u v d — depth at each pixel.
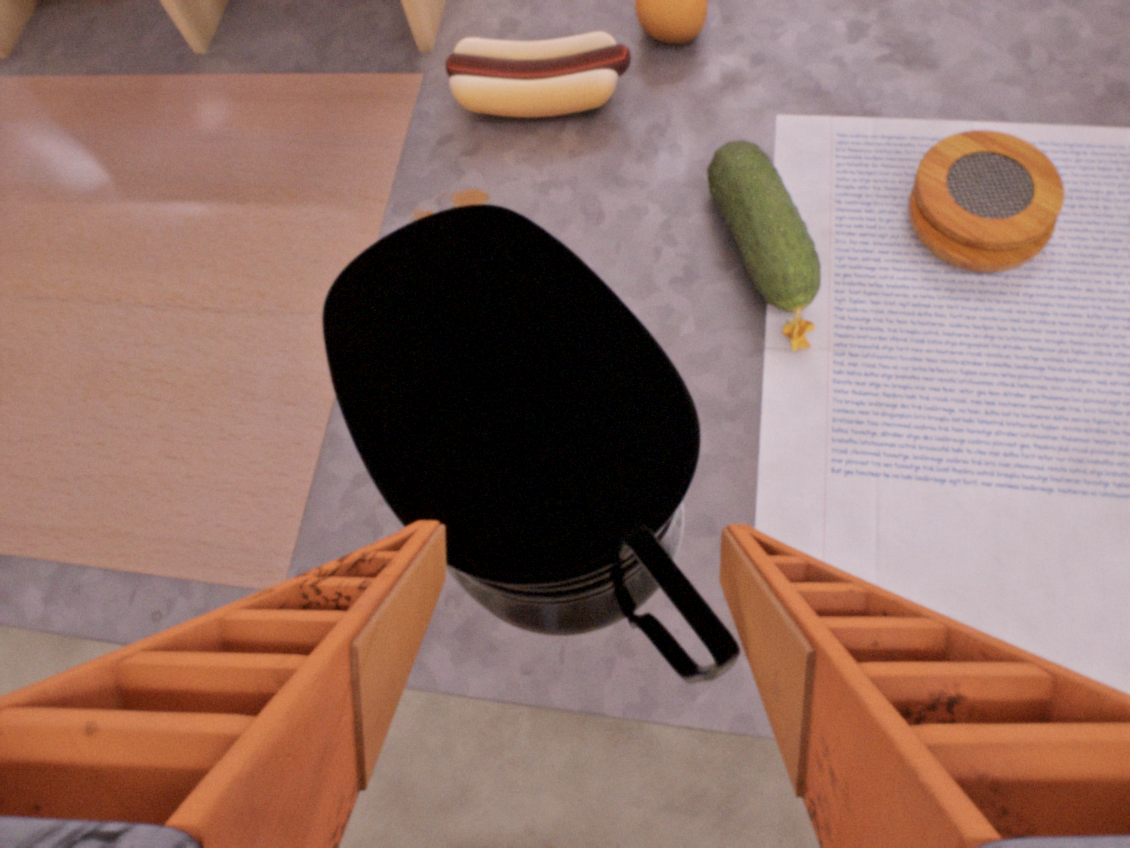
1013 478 0.501
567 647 0.495
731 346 0.560
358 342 0.181
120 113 0.722
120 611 0.538
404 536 0.140
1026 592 0.474
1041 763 0.069
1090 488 0.493
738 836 1.201
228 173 0.676
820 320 0.559
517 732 1.296
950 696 0.083
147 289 0.639
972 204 0.549
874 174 0.600
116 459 0.582
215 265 0.640
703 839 1.205
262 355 0.601
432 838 1.249
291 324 0.609
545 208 0.623
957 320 0.547
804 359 0.549
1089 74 0.613
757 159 0.561
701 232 0.598
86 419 0.599
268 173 0.671
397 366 0.189
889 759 0.069
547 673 0.490
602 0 0.704
